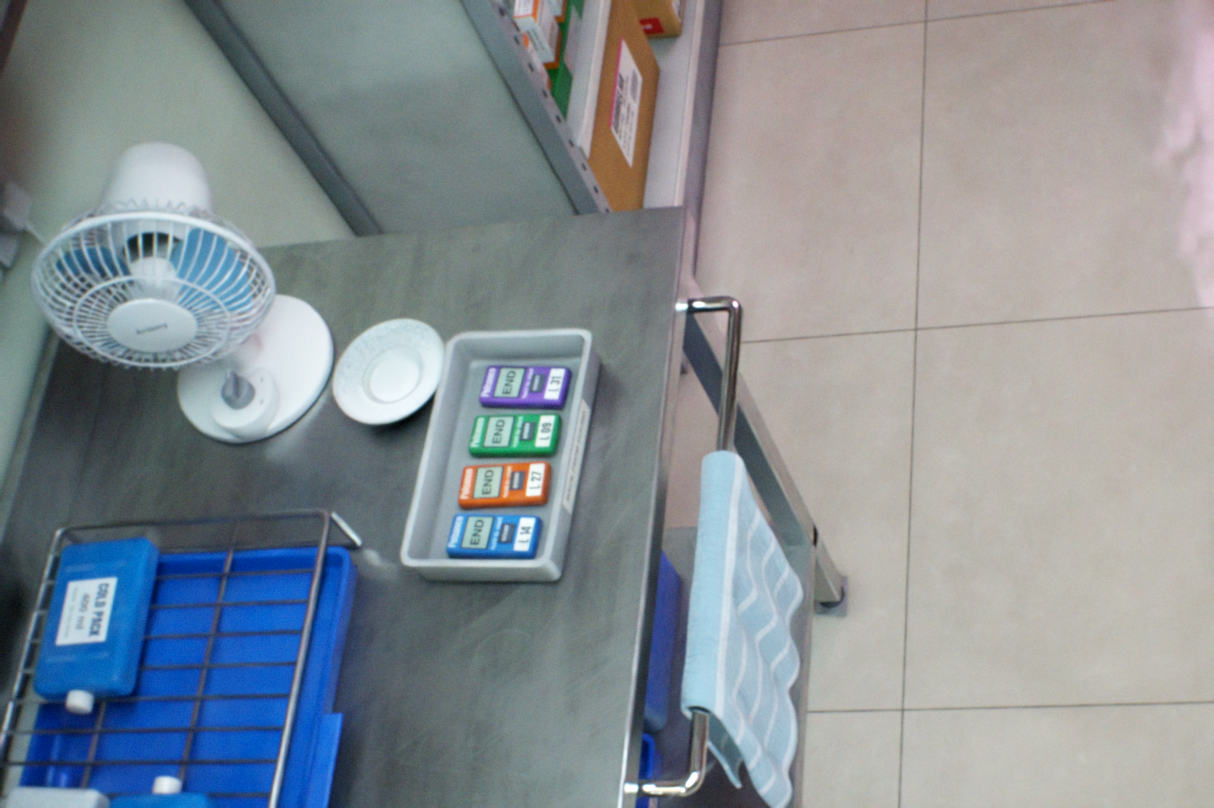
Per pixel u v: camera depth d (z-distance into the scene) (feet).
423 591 5.638
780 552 6.130
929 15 10.018
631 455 5.675
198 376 6.174
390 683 5.514
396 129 7.797
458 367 5.901
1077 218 9.142
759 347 9.273
